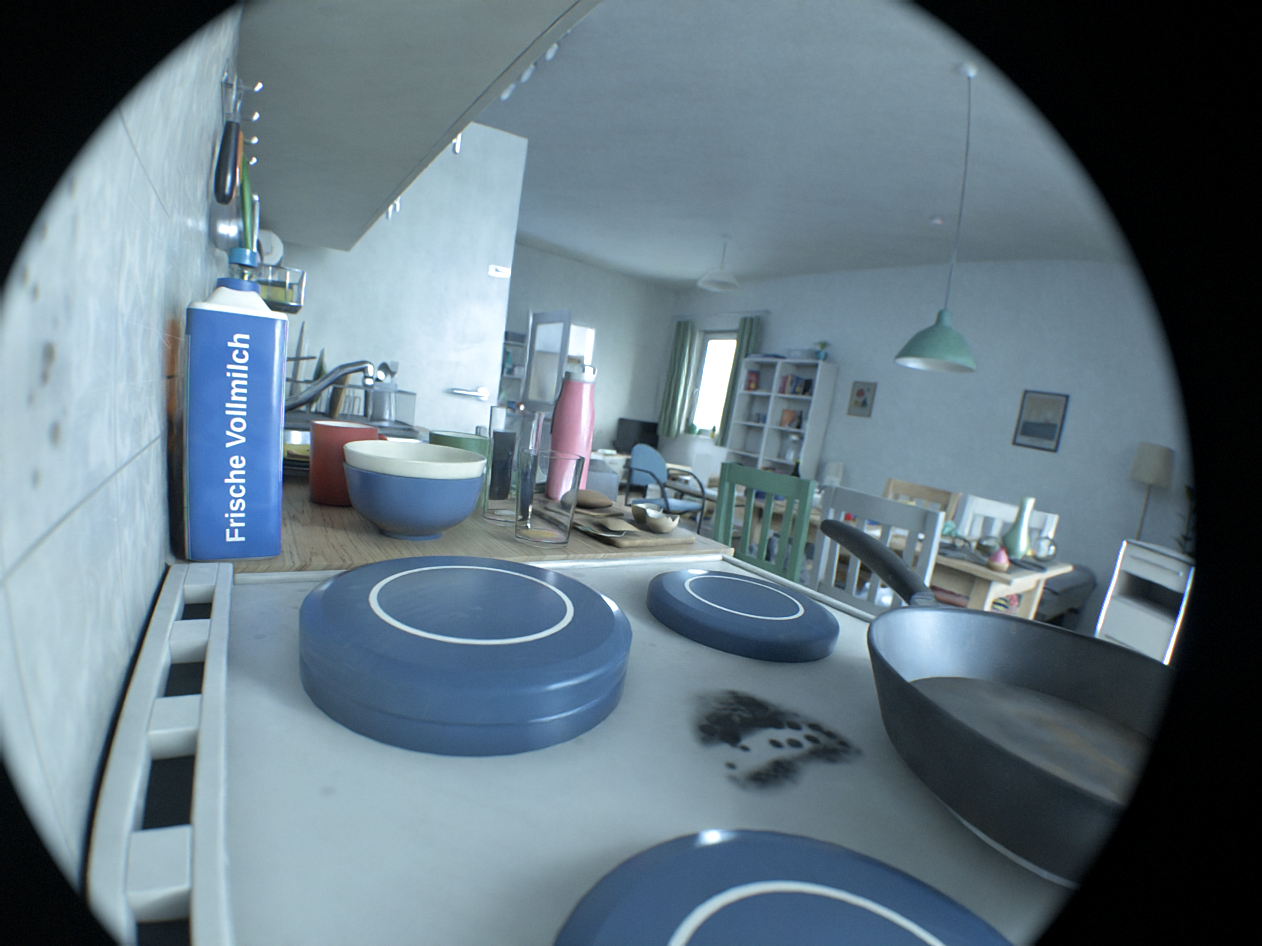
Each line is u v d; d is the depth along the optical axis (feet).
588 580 1.730
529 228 17.590
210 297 1.218
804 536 6.314
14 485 0.391
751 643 1.308
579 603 1.163
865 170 9.937
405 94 2.161
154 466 1.101
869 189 10.727
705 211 13.874
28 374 0.407
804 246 15.210
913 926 0.505
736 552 7.109
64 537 0.531
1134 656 1.061
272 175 3.263
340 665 0.822
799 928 0.502
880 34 5.897
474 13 1.572
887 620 1.150
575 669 0.890
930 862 0.691
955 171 9.031
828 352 17.423
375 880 0.575
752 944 0.481
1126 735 0.966
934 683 1.168
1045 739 0.950
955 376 14.006
